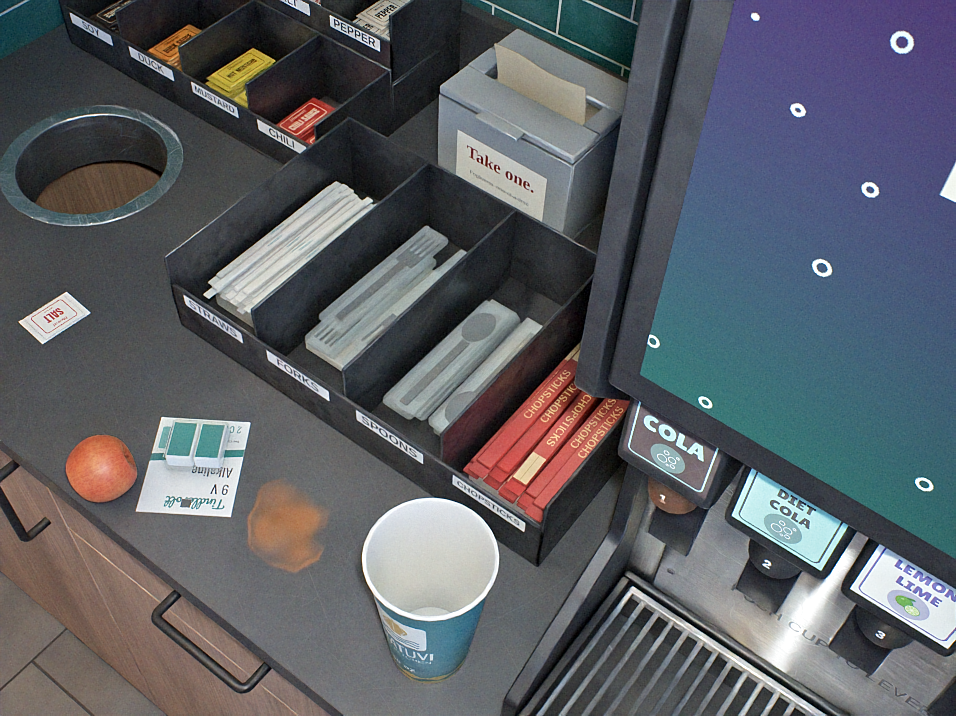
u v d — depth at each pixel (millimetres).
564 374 1144
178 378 1171
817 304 451
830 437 496
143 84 1469
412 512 900
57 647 1883
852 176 401
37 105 1438
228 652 1172
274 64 1350
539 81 1245
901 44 357
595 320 545
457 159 1322
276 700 1174
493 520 1042
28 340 1195
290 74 1383
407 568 955
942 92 359
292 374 1116
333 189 1296
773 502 593
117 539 1069
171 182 1354
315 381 1093
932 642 584
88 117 1428
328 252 1152
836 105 387
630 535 911
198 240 1161
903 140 379
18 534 1289
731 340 496
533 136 1213
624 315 534
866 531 523
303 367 1182
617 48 1346
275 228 1251
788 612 868
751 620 909
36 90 1456
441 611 1009
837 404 480
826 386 477
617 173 471
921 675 811
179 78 1402
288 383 1137
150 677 1589
